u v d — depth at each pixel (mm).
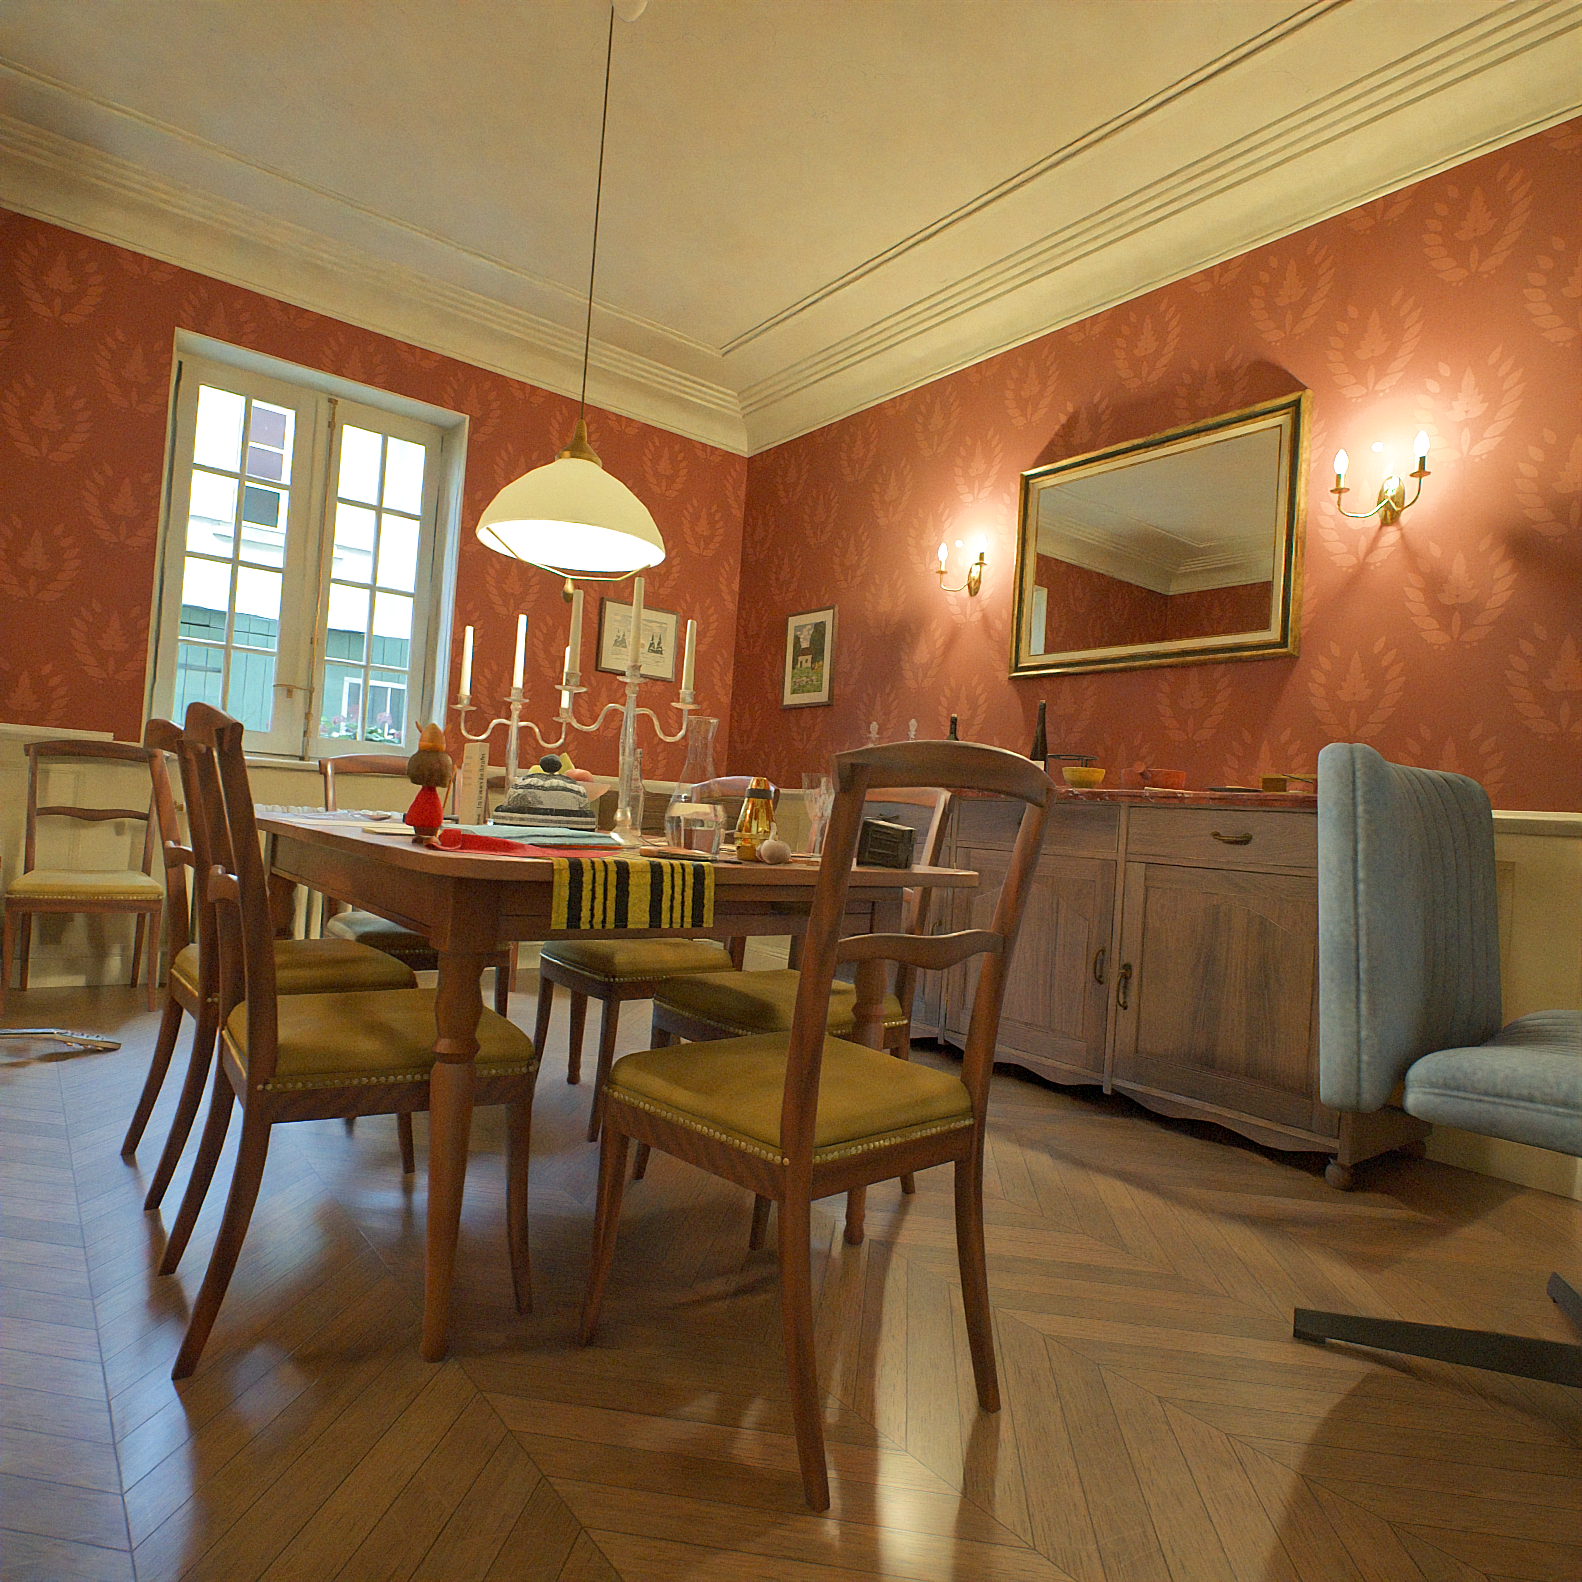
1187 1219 2208
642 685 5312
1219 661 3341
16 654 3684
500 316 4538
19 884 3278
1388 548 2975
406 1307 1602
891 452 4738
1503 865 2687
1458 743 2797
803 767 5106
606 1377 1445
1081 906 3103
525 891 1505
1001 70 2902
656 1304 1669
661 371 5037
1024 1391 1481
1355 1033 1469
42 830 3746
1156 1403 1472
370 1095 1479
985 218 3616
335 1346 1475
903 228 3712
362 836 1645
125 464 3875
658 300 4363
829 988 1238
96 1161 2109
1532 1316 1834
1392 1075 1464
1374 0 2548
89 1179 2013
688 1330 1592
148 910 3478
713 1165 1339
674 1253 1867
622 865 1381
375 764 3116
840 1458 1296
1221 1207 2295
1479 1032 1898
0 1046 2917
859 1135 1325
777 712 5311
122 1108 2455
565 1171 2246
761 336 4596
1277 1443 1390
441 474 4848
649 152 3376
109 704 3865
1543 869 2621
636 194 3614
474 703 4756
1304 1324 1698
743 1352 1538
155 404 3930
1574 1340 1750
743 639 5605
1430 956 1714
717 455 5565
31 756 3646
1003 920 1477
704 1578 1075
